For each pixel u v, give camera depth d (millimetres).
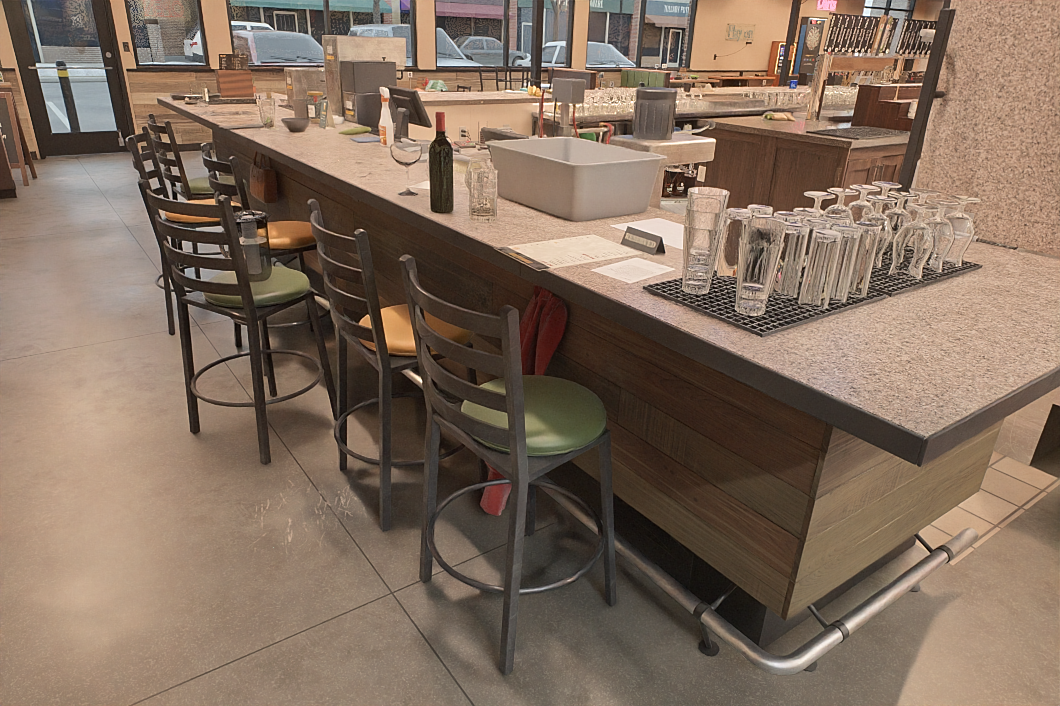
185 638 2003
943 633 2110
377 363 2277
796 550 1656
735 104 7428
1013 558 2433
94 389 3338
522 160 2281
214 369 3571
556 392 2011
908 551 2449
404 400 3335
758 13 15018
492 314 2566
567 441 1797
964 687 1934
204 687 1857
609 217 2233
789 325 1400
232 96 5546
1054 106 1850
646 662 1977
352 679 1894
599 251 1877
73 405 3193
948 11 1909
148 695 1830
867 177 4892
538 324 2271
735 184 5447
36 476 2689
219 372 3542
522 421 1621
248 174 4851
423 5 10825
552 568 2314
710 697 1878
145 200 2583
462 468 2829
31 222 6032
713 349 1331
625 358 2011
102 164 8570
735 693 1892
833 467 1576
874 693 1906
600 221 2190
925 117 2021
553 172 2166
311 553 2344
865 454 1652
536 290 2266
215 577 2228
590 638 2050
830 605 2201
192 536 2403
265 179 4256
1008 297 1638
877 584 2294
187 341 2847
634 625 2100
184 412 3167
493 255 1901
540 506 2617
